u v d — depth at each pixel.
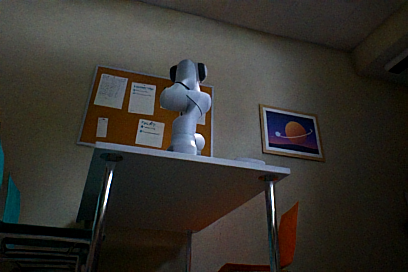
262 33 3.920
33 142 2.526
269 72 3.626
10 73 2.756
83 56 3.045
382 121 3.747
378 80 4.096
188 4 3.633
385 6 3.626
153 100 3.005
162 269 2.336
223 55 3.556
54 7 3.233
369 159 3.407
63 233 1.300
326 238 2.820
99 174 1.571
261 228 2.702
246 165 1.495
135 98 2.962
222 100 3.246
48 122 2.640
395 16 3.655
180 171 1.529
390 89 4.075
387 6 3.626
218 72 3.414
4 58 2.808
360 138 3.519
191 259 2.338
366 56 3.938
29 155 2.469
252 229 2.676
